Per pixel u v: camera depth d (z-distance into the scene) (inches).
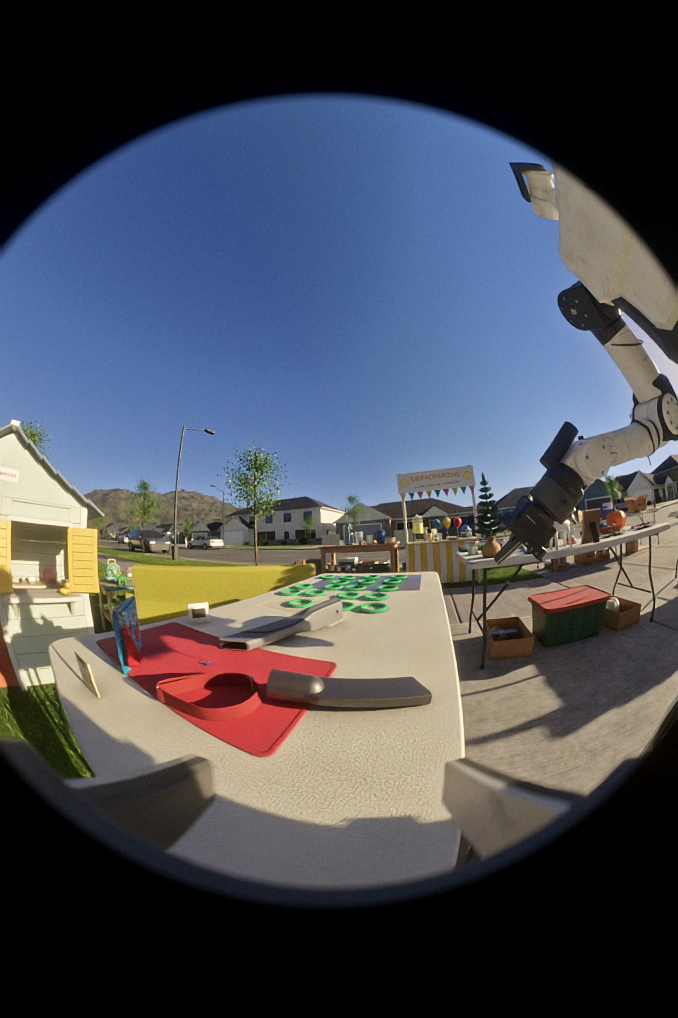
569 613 36.17
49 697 14.14
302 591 32.81
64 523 32.71
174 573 48.87
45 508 28.53
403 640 14.40
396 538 227.78
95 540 37.94
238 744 5.19
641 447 6.21
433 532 149.59
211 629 16.94
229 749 4.88
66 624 27.93
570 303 7.12
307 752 5.16
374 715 7.11
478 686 34.68
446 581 133.19
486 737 19.78
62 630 26.43
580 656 27.00
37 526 40.94
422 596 25.16
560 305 8.28
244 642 13.44
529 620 57.35
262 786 3.41
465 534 141.70
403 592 28.19
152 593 46.98
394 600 25.02
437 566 137.08
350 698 7.60
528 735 15.72
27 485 24.18
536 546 12.05
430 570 138.59
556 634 37.16
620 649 18.80
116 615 8.60
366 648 13.86
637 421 6.28
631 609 23.76
